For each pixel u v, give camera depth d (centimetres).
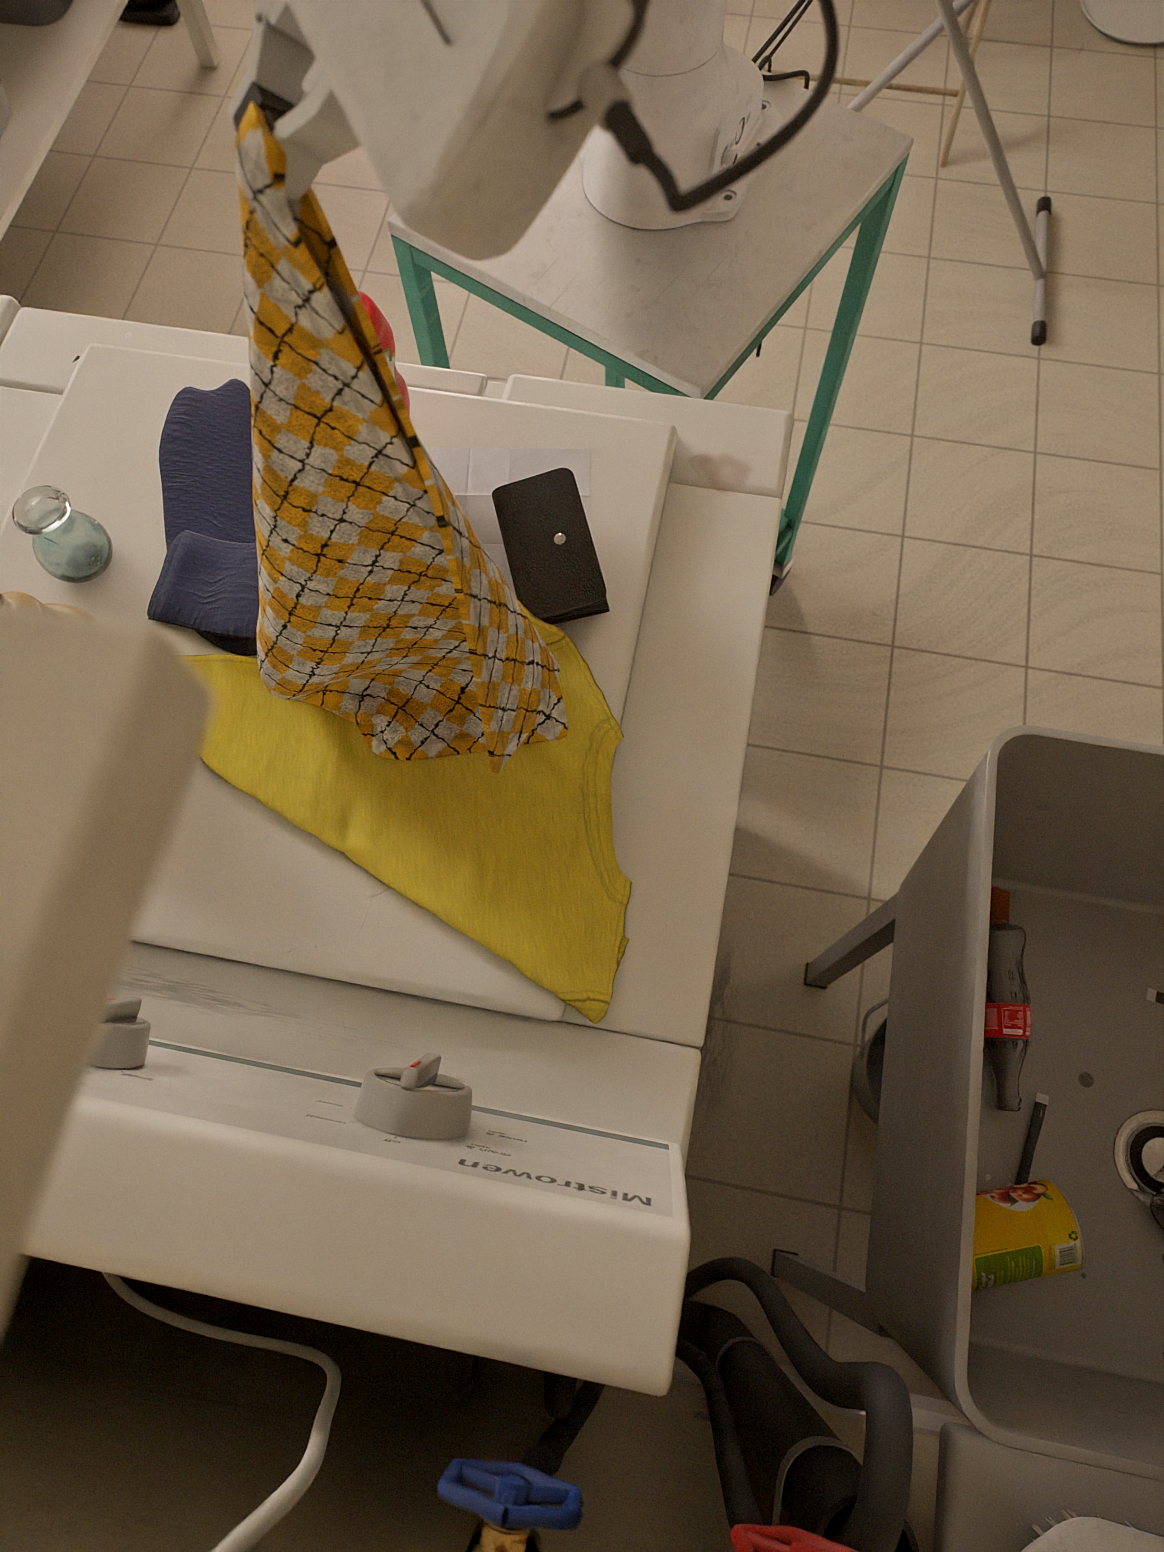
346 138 33.1
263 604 60.2
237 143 33.8
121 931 11.2
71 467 80.5
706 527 79.6
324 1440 45.7
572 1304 45.5
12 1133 9.8
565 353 203.6
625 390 84.8
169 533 77.3
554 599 72.0
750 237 98.9
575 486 73.6
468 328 206.5
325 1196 47.4
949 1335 65.9
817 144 103.3
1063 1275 93.2
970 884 77.9
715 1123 150.4
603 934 66.9
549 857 67.6
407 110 28.2
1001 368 199.9
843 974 145.7
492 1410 92.5
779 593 182.7
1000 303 205.8
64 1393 73.4
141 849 11.3
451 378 83.2
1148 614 179.5
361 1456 72.9
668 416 83.6
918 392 198.2
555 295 96.8
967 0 166.4
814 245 98.4
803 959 158.9
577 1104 64.3
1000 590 181.9
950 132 214.8
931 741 171.7
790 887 163.1
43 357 87.3
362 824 68.3
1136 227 212.5
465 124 26.9
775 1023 155.4
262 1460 68.1
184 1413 74.4
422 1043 65.9
